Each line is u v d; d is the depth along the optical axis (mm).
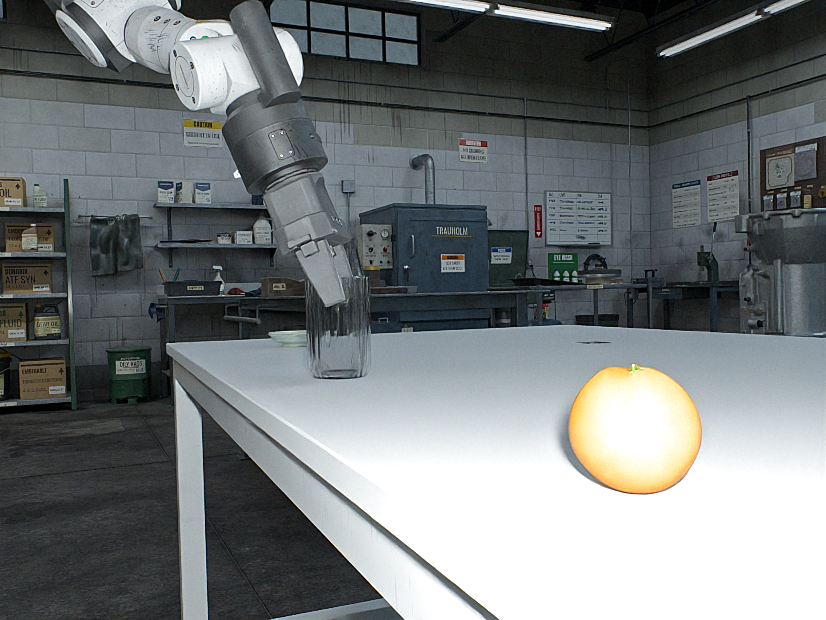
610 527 262
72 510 3102
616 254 8802
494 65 8086
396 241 6607
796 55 7152
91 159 6440
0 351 6173
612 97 8750
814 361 799
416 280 6659
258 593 2186
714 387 615
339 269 792
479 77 8011
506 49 8146
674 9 8544
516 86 8204
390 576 350
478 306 2725
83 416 5623
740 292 3729
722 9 7933
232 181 6943
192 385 1110
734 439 406
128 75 6555
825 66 6886
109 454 4212
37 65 6260
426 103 7758
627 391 291
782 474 329
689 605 196
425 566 311
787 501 288
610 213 8736
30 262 6255
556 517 275
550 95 8391
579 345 1107
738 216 3646
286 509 3040
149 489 3414
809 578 212
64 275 6364
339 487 388
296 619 1487
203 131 6822
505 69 8143
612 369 308
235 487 3412
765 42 7461
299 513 2979
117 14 873
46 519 2983
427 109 7764
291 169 733
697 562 227
